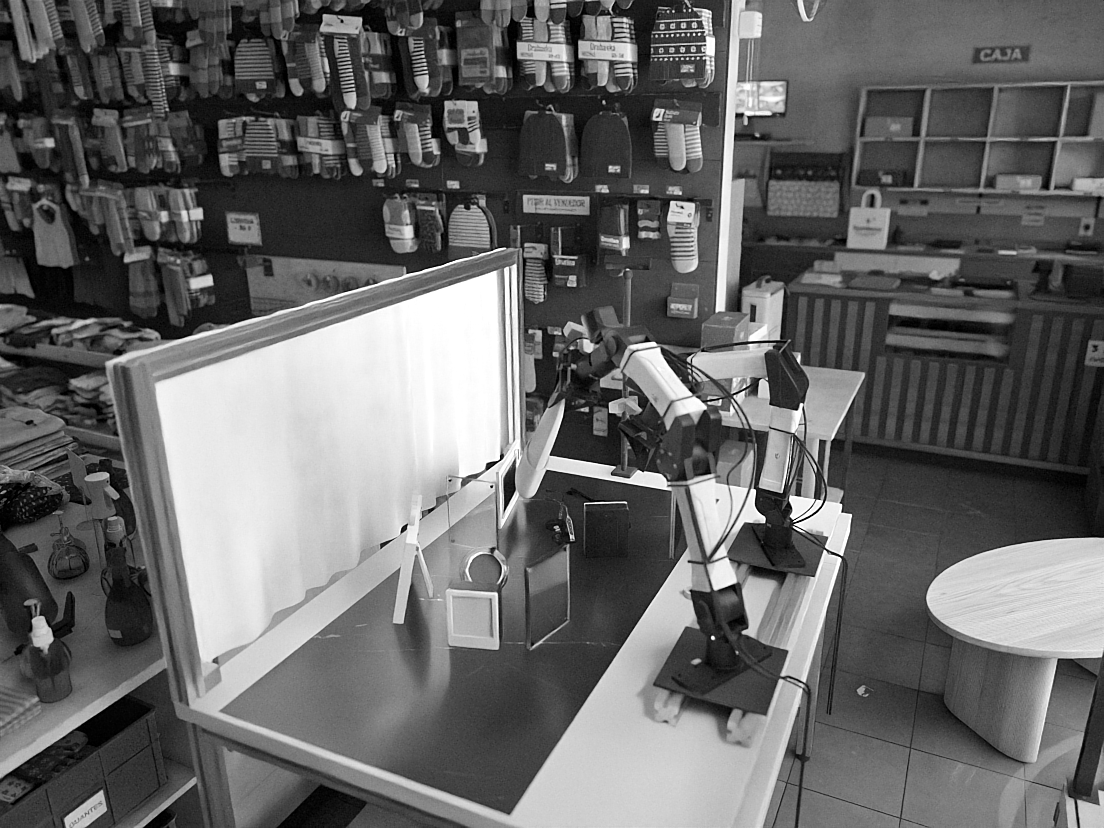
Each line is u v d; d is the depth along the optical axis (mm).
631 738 1426
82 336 4479
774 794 2384
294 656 1653
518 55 3260
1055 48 5490
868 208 5993
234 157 4079
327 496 1892
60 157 4611
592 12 2957
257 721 1475
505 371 2569
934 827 2268
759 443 3531
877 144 6103
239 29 3975
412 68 3474
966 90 5767
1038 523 3934
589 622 1752
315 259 4196
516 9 3158
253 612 1701
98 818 1766
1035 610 2467
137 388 1330
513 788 1321
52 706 1627
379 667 1616
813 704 2434
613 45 3094
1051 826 2266
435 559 2010
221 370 1557
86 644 1819
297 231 4194
